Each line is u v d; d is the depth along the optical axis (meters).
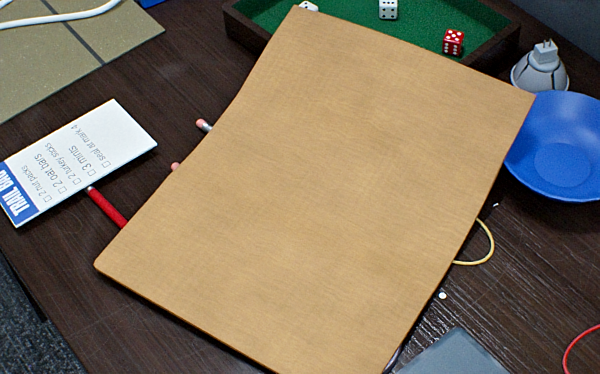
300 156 0.656
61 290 0.611
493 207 0.635
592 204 0.631
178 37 0.768
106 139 0.688
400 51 0.668
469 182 0.623
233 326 0.575
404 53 0.667
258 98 0.690
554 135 0.663
